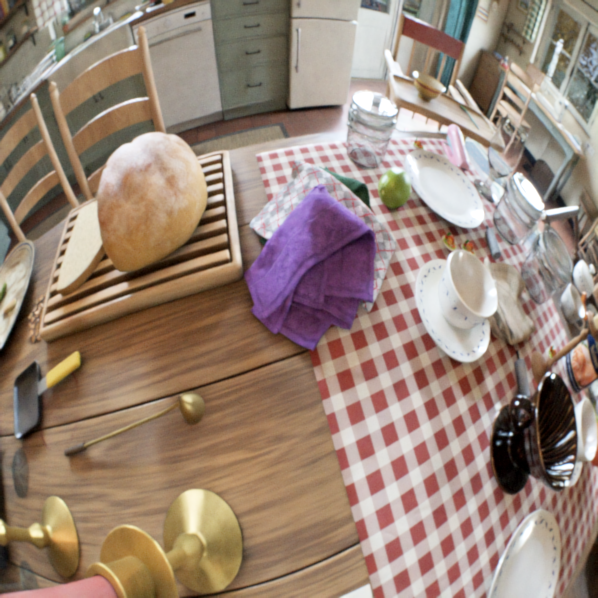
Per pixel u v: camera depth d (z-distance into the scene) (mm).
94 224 328
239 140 1757
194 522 204
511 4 1448
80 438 237
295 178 370
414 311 333
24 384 245
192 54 1372
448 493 236
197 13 1167
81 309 286
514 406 196
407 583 196
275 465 251
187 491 229
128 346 294
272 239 321
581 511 179
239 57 1525
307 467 251
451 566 199
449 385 290
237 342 305
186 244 345
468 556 201
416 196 437
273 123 1885
